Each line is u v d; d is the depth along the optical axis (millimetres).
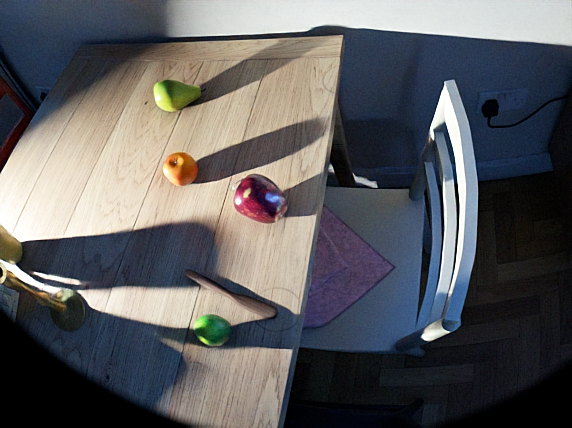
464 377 667
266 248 515
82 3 1003
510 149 1132
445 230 504
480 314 838
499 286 898
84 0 995
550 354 628
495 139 1106
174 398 296
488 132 1087
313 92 768
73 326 377
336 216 823
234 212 576
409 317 587
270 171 635
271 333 396
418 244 725
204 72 872
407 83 999
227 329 378
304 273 473
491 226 1086
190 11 955
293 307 429
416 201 816
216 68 876
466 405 578
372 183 1307
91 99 855
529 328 737
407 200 823
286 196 589
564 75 918
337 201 858
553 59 891
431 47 918
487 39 882
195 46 955
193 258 509
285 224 547
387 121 1101
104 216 580
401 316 593
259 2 908
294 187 601
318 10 899
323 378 759
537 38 860
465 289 329
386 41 925
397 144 1165
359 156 1229
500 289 888
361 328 587
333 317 616
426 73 970
